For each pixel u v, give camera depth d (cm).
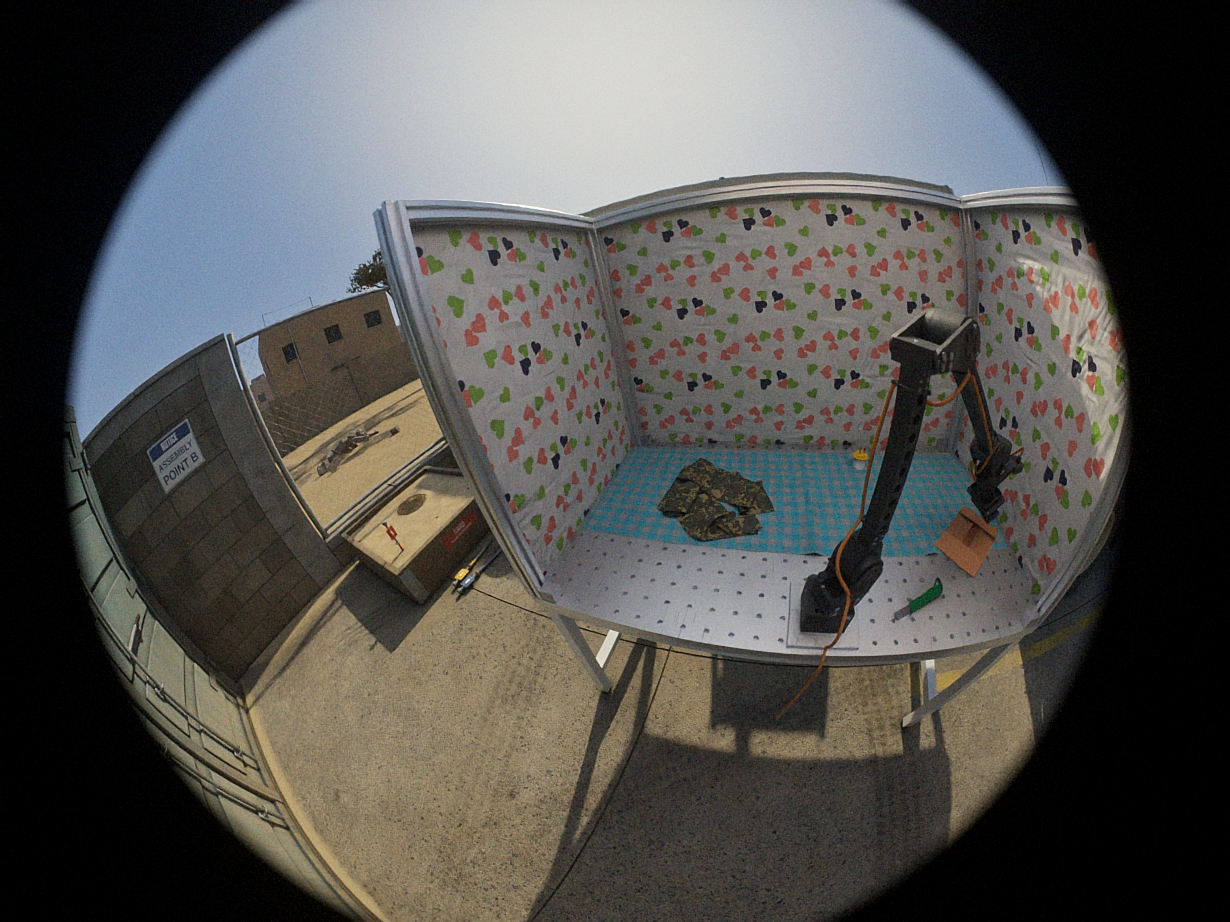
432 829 48.0
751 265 81.3
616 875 35.1
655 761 76.1
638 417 126.1
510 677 119.1
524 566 66.4
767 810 46.1
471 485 57.9
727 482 93.8
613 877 34.3
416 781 68.2
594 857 43.0
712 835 43.9
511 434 68.6
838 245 65.3
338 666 121.5
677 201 77.7
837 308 75.0
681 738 82.3
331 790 48.8
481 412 60.7
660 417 123.0
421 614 159.5
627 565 76.5
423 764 76.7
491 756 83.6
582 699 105.5
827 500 75.2
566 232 84.3
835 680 79.8
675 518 87.4
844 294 71.7
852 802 33.0
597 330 102.9
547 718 99.2
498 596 166.3
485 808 61.5
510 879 32.2
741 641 50.6
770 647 47.3
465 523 203.9
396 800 56.8
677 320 101.0
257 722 64.1
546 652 129.5
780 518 75.7
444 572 184.6
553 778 74.7
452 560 191.5
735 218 75.7
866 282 66.2
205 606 84.2
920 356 23.4
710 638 53.4
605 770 76.0
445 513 210.2
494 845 46.2
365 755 74.2
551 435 81.8
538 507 77.3
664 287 97.0
